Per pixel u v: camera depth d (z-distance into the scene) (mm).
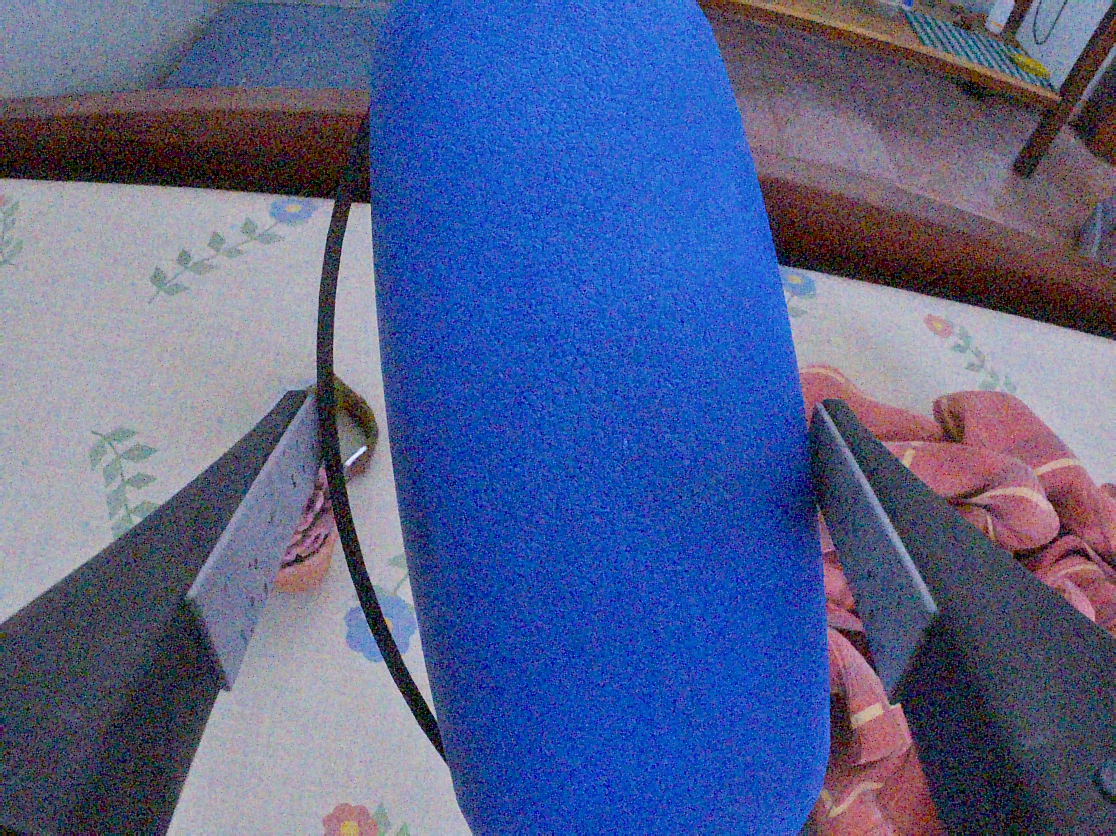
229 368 491
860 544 92
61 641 65
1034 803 51
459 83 102
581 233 99
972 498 385
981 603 71
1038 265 658
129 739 60
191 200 581
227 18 1132
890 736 331
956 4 1875
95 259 530
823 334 587
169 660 69
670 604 95
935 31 1678
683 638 95
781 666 98
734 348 100
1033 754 55
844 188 627
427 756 373
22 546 396
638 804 94
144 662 65
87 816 52
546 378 97
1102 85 2031
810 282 624
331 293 115
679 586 96
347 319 528
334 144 610
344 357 508
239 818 338
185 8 1308
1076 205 1824
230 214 575
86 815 52
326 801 352
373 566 429
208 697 77
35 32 858
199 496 88
